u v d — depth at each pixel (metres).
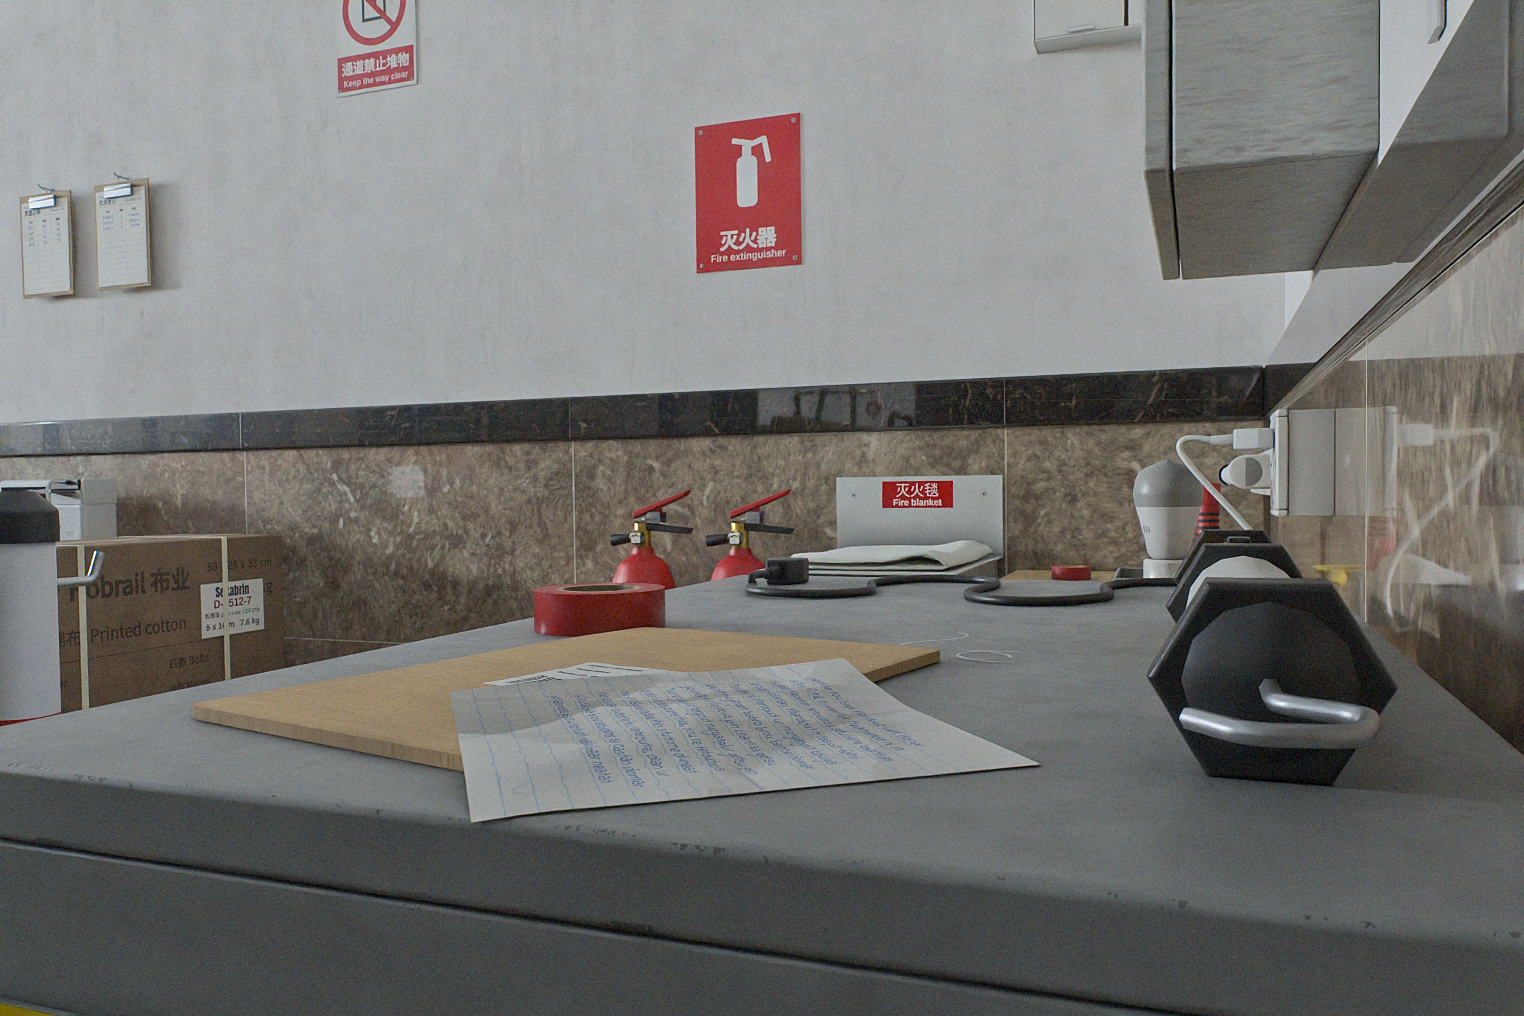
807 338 1.955
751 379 1.996
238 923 0.254
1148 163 0.855
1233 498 1.698
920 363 1.885
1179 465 0.983
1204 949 0.180
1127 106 1.754
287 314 2.369
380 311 2.282
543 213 2.138
